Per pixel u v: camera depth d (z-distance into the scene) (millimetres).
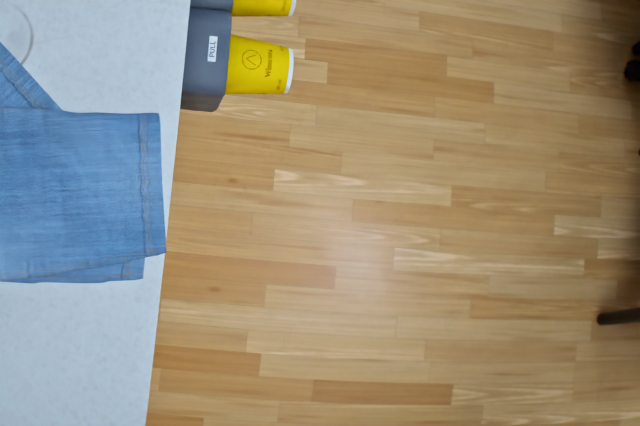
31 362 789
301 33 1786
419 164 1722
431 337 1637
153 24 868
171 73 857
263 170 1718
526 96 1757
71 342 795
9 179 823
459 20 1797
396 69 1769
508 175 1716
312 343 1636
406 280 1665
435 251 1679
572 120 1745
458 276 1667
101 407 780
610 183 1711
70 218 815
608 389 1601
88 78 855
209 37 922
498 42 1786
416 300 1656
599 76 1770
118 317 801
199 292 1661
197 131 1736
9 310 801
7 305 802
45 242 811
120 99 850
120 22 869
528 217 1695
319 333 1641
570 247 1679
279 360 1629
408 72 1768
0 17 869
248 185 1711
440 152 1728
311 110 1747
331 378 1619
